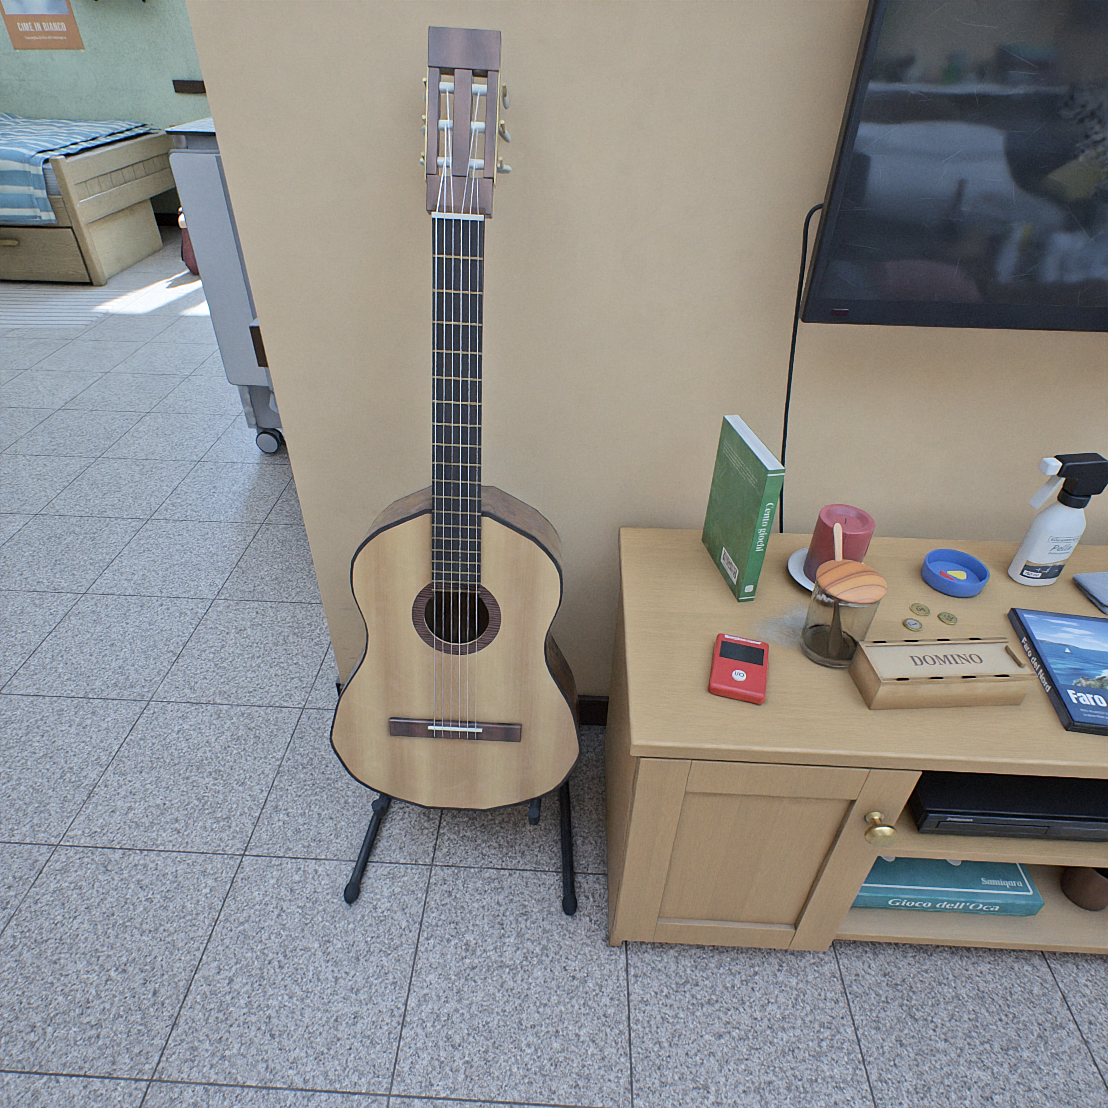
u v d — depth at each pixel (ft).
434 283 2.518
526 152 2.714
